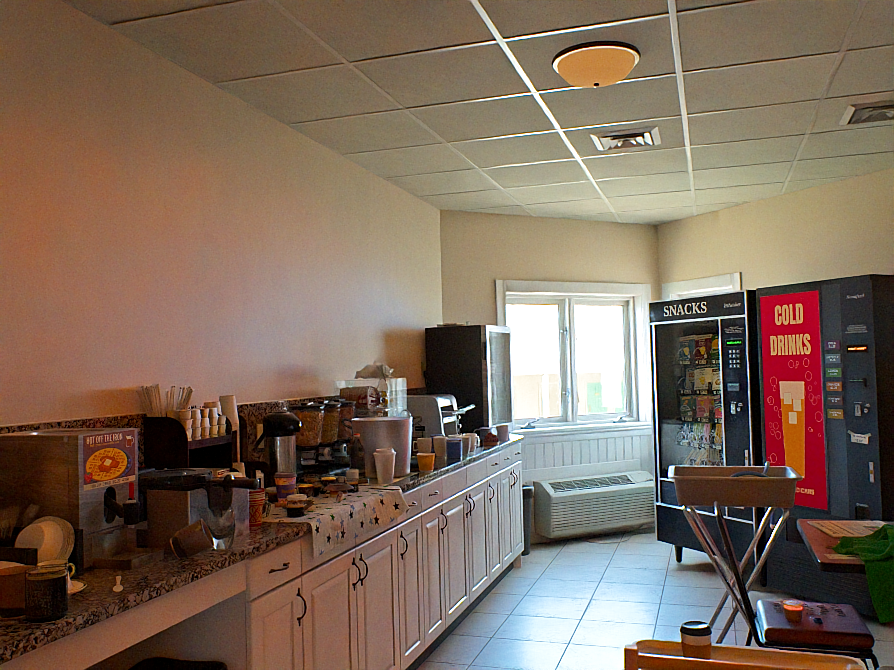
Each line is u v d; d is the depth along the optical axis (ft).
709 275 21.574
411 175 16.494
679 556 18.611
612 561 18.913
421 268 18.759
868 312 13.947
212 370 10.761
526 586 16.971
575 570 18.177
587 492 20.884
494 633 14.060
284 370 12.575
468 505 14.522
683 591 16.298
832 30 9.763
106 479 7.090
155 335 9.681
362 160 15.251
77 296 8.507
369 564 10.320
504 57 10.340
